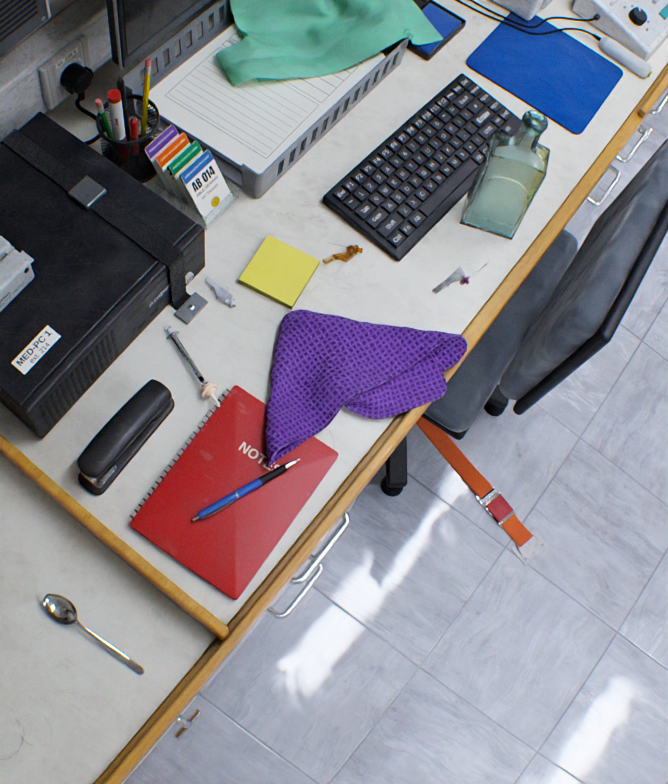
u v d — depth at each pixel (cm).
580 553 184.5
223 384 110.7
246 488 104.0
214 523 103.2
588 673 175.2
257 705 167.1
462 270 119.9
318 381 110.1
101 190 106.6
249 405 108.8
